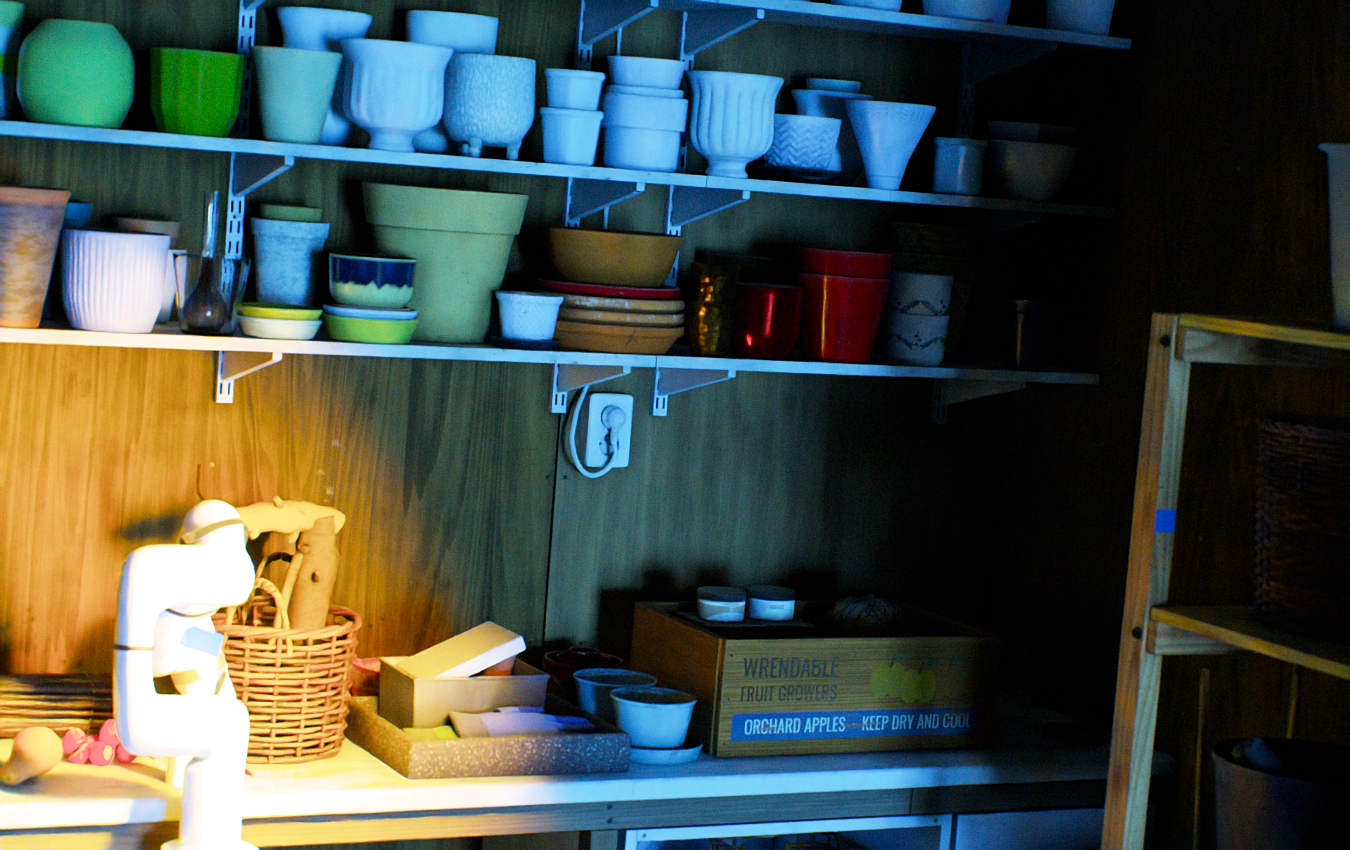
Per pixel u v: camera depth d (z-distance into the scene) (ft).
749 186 13.703
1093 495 14.971
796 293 13.894
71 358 13.185
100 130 12.118
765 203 14.865
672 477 14.821
